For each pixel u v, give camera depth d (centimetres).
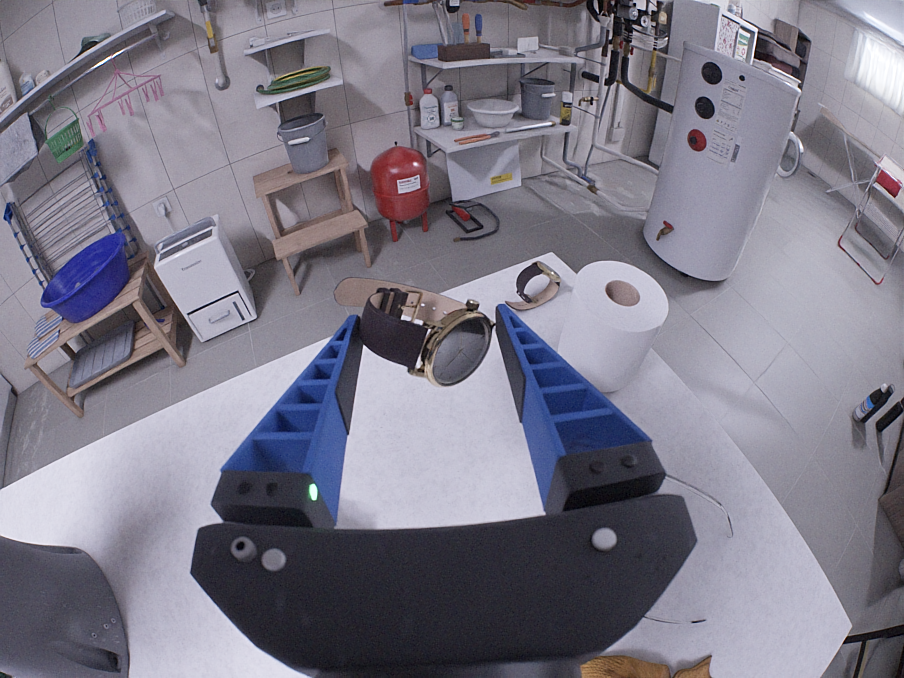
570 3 144.9
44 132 70.6
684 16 163.0
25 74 51.3
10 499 29.5
